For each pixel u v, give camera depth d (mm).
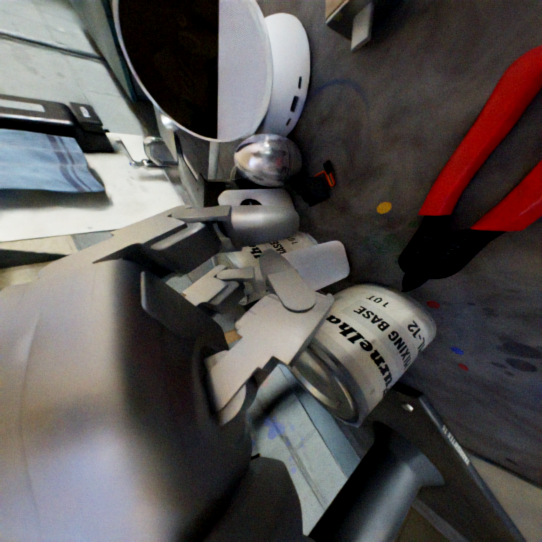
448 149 112
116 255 58
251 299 209
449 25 93
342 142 159
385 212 157
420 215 138
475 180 109
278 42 141
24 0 660
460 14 89
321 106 160
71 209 457
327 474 459
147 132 648
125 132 612
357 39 111
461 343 156
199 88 150
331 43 134
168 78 144
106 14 385
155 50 130
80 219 457
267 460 52
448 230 121
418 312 161
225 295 110
